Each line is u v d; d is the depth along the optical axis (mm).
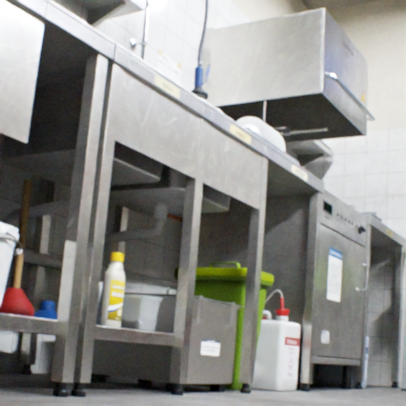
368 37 4636
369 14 4664
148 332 1954
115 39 2963
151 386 2375
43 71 1901
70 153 1936
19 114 1520
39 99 2012
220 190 2274
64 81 1966
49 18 1584
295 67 3243
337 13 4804
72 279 1650
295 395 2513
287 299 3037
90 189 1712
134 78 1887
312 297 2924
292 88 3231
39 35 1577
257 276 2475
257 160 2512
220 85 3461
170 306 2185
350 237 3376
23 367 2457
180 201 2445
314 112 3882
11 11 1502
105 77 1772
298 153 4556
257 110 3987
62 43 1708
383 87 4509
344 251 3296
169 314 2181
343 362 3257
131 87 1875
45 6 1573
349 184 4515
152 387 2322
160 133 1987
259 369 2771
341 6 4785
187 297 2077
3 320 1497
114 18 2960
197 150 2158
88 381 1684
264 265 3131
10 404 1323
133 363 2220
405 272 4198
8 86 1493
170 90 2009
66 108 1945
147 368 2187
